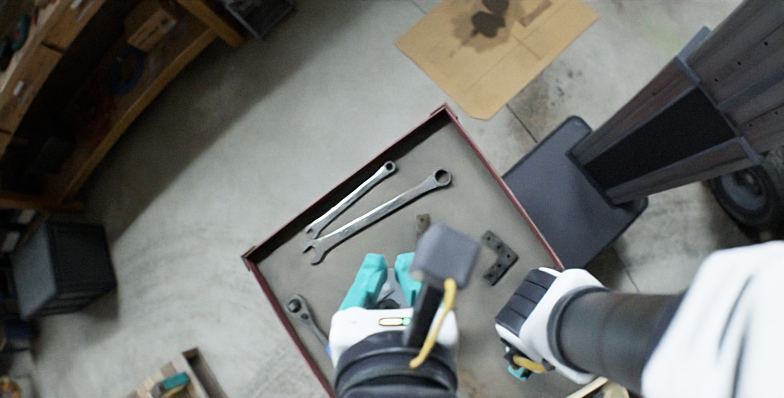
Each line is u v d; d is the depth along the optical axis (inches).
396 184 22.51
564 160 41.81
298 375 55.86
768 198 32.47
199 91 66.15
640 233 47.44
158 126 67.75
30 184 72.57
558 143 42.16
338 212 22.91
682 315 3.44
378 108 57.70
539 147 42.63
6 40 30.33
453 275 5.73
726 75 13.80
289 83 61.67
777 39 9.38
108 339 66.04
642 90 21.75
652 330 4.12
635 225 47.74
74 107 64.91
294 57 62.12
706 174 20.53
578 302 7.01
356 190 22.82
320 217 23.30
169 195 65.02
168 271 63.36
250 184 61.11
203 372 59.00
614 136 29.63
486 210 21.25
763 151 14.25
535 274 10.14
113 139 63.08
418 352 6.64
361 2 60.66
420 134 22.53
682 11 48.31
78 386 67.99
